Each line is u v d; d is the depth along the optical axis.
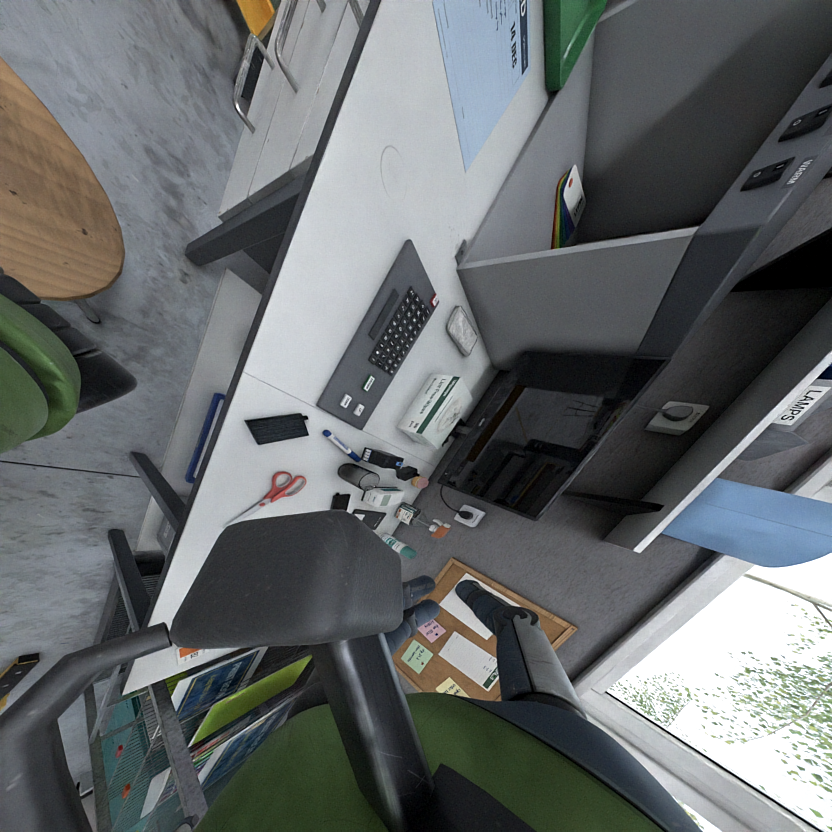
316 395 0.463
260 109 0.487
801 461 0.520
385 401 0.588
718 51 0.389
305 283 0.354
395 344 0.498
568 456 0.584
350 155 0.310
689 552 0.595
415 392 0.640
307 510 0.623
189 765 0.580
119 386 0.154
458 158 0.393
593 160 0.550
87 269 0.363
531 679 0.070
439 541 0.948
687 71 0.414
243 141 0.522
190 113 0.621
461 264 0.502
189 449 0.904
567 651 0.707
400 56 0.290
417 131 0.340
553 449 0.602
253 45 0.442
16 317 0.087
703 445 0.523
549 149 0.481
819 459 0.507
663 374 0.646
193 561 0.490
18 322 0.083
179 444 0.875
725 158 0.483
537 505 0.610
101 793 0.943
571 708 0.062
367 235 0.371
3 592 0.903
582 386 0.580
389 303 0.438
